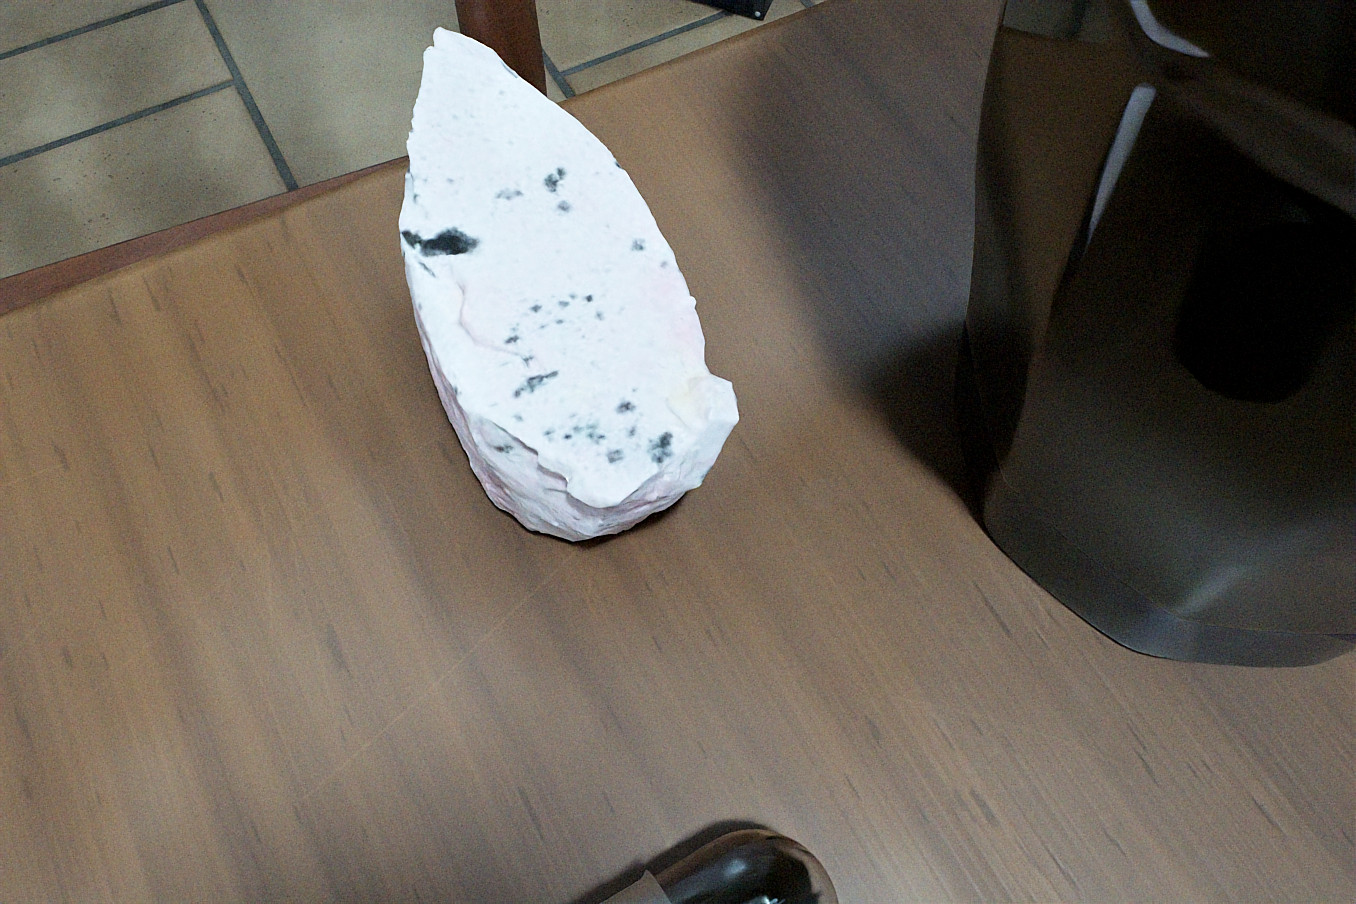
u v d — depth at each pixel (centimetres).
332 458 13.5
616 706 12.2
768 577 12.9
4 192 110.5
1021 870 11.5
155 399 13.8
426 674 12.3
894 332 14.6
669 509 13.3
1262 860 11.6
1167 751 12.1
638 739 12.0
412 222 11.6
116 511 13.1
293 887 11.3
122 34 121.0
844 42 17.0
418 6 124.1
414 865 11.4
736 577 12.9
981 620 12.8
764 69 16.7
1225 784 12.0
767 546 13.1
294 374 14.1
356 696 12.2
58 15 122.1
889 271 15.0
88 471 13.4
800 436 13.8
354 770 11.8
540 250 11.6
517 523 13.2
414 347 14.3
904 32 17.2
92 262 50.5
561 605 12.7
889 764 12.0
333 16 123.1
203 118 115.6
